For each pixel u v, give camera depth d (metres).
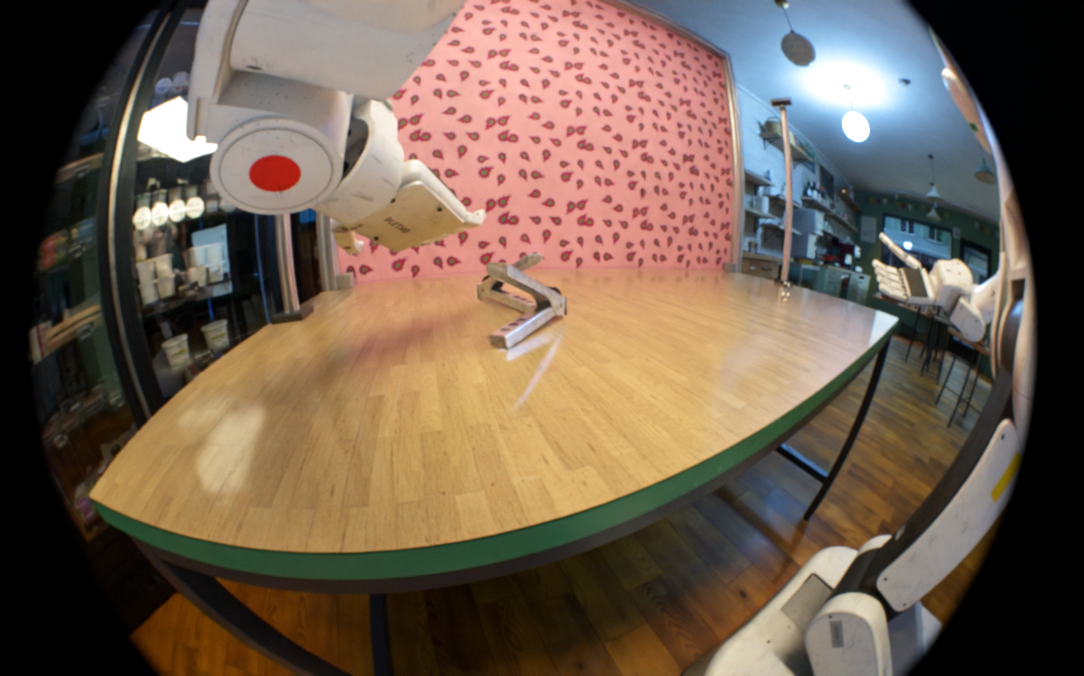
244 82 0.058
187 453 0.096
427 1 0.052
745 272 1.991
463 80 0.613
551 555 0.129
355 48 0.062
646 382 0.210
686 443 0.142
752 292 0.619
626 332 0.320
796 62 0.835
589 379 0.217
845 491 0.770
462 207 0.260
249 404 0.161
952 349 1.781
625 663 0.446
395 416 0.169
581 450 0.143
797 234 2.657
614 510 0.115
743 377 0.209
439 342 0.292
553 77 0.677
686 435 0.149
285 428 0.144
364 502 0.104
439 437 0.152
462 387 0.206
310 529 0.084
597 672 0.432
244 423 0.140
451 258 0.764
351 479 0.116
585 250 0.879
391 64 0.076
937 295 0.218
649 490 0.119
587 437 0.153
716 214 1.007
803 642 0.230
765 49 1.251
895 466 0.732
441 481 0.122
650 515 0.147
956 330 0.717
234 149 0.075
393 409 0.176
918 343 2.432
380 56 0.071
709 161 0.926
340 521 0.092
